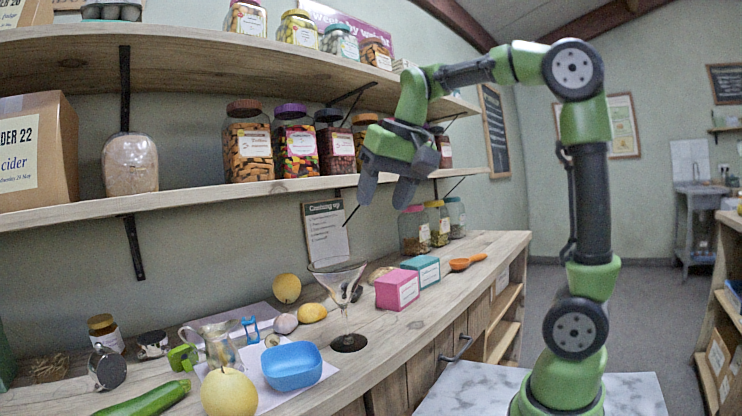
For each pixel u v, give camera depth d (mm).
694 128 1489
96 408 232
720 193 1104
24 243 320
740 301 384
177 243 625
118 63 385
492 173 2107
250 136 587
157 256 583
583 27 2140
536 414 218
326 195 984
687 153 1597
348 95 911
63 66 296
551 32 2435
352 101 1001
